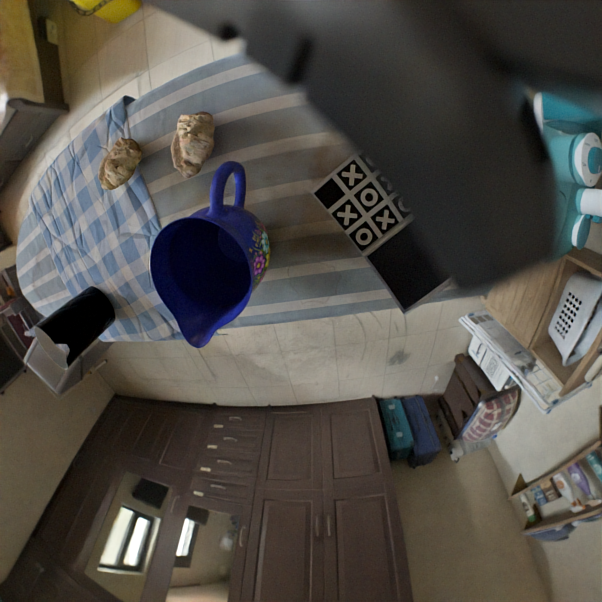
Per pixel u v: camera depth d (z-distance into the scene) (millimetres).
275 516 1022
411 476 1518
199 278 232
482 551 701
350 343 1509
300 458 1394
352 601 492
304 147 209
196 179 225
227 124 194
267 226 256
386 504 986
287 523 975
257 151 211
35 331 191
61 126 679
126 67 589
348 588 565
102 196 225
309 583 621
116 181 188
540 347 788
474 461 1412
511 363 856
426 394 1844
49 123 609
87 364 1012
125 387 2027
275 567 717
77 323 239
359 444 1415
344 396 1828
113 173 177
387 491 1059
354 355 1568
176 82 160
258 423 1721
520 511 782
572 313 558
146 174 217
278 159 216
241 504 1106
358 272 283
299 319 324
